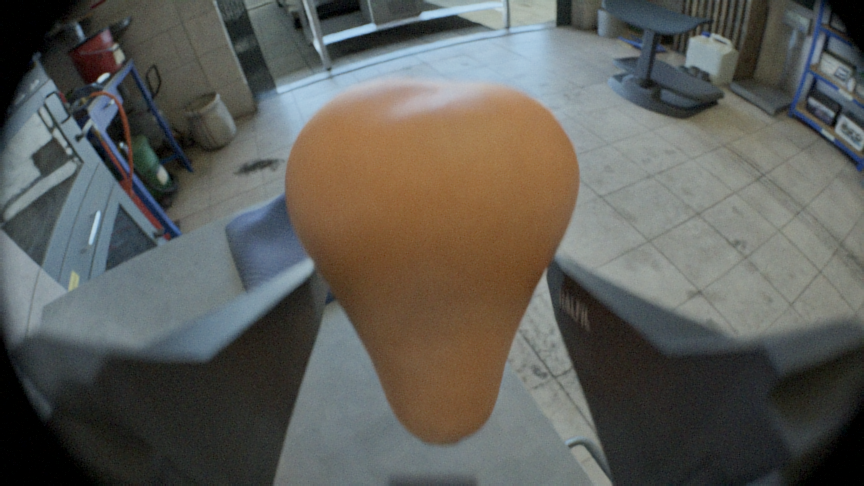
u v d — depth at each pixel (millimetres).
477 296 78
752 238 1287
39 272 353
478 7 2839
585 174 1617
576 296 90
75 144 707
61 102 604
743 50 1985
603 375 78
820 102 1616
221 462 53
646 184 1546
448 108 69
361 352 281
